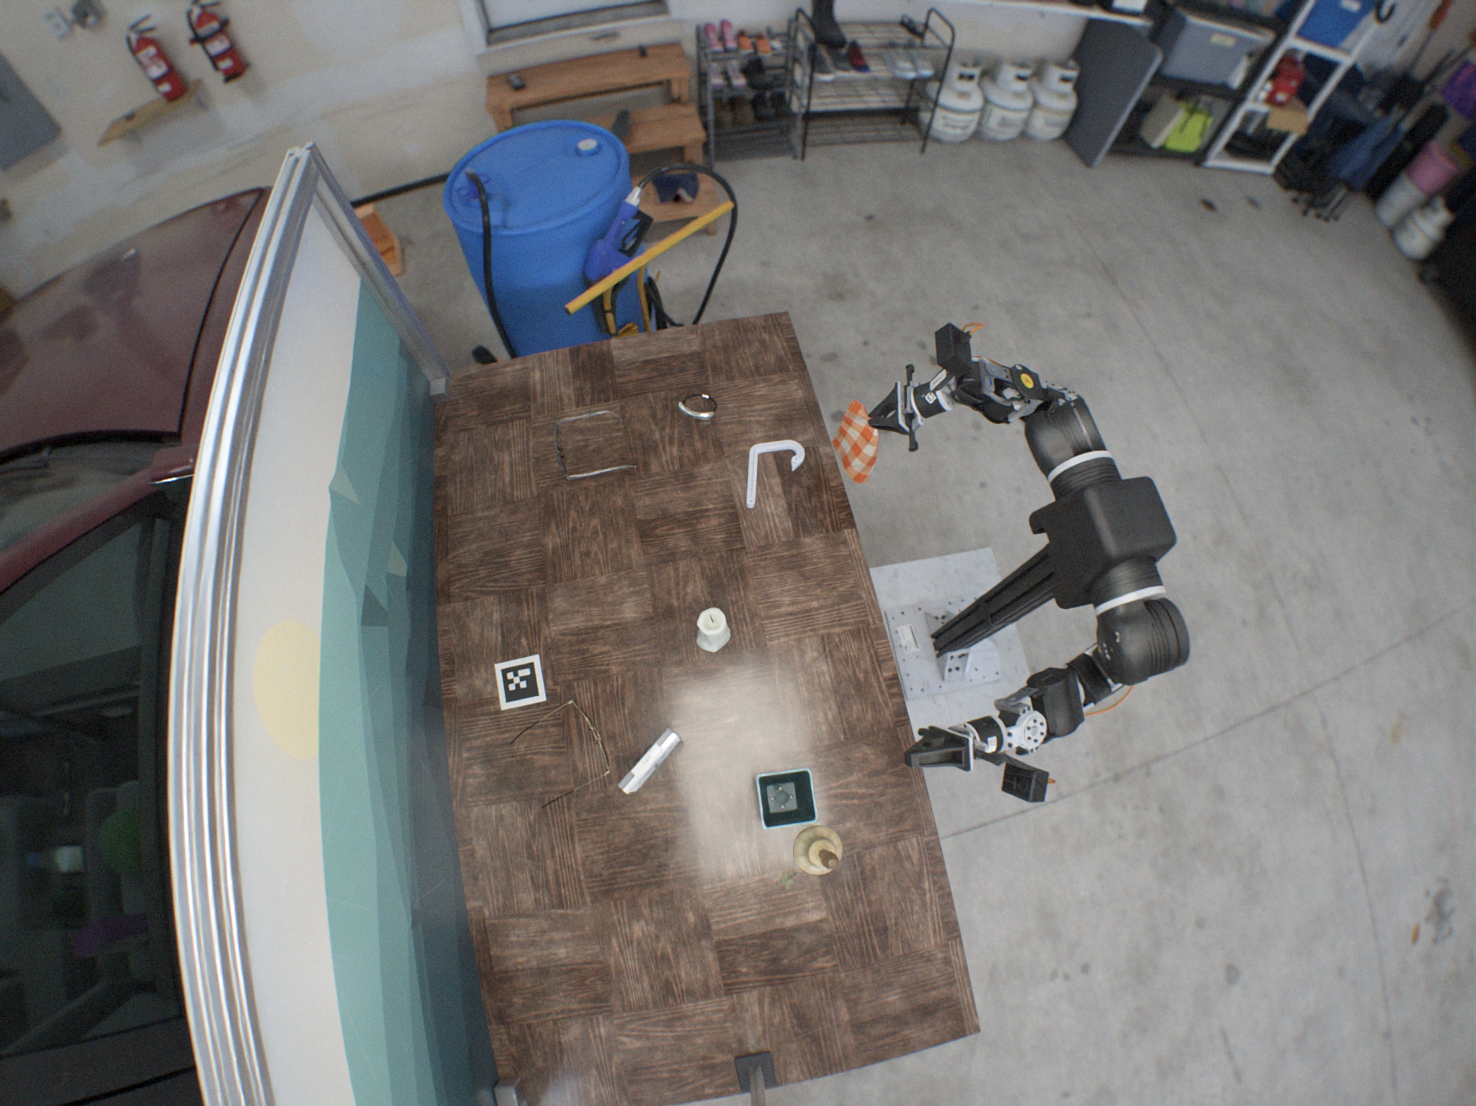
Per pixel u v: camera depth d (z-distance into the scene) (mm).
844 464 1165
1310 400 2272
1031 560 919
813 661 1074
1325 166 2617
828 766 1013
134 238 1404
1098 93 2501
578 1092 824
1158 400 2235
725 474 1197
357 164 2443
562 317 1613
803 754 1020
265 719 564
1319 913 1539
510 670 1068
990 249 2503
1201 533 2032
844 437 1135
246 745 524
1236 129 3030
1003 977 1552
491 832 973
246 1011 374
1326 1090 1304
